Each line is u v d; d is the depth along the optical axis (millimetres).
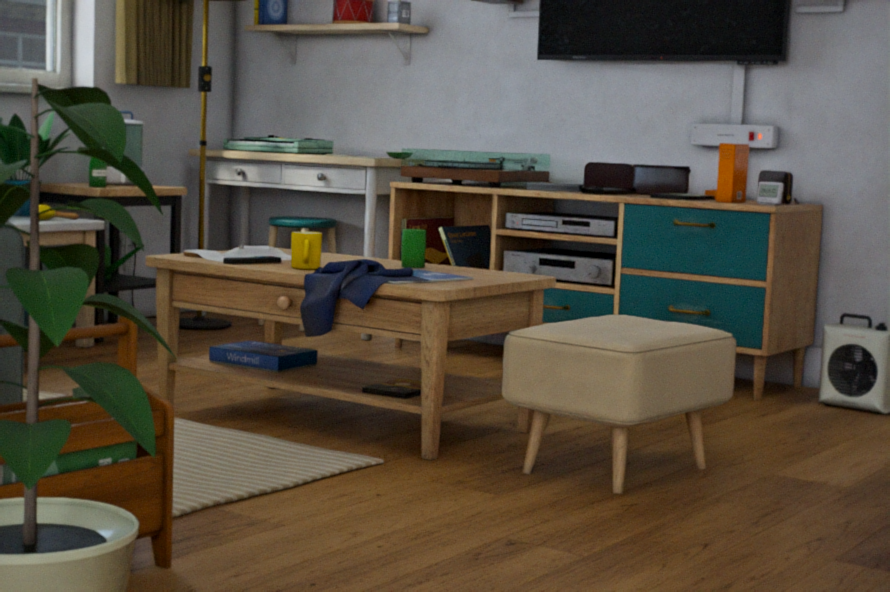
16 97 5358
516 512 3095
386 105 5833
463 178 5141
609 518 3078
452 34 5627
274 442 3639
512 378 3400
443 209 5579
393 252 5339
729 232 4563
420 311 3541
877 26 4677
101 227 5047
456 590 2550
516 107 5482
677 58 5009
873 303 4744
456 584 2584
